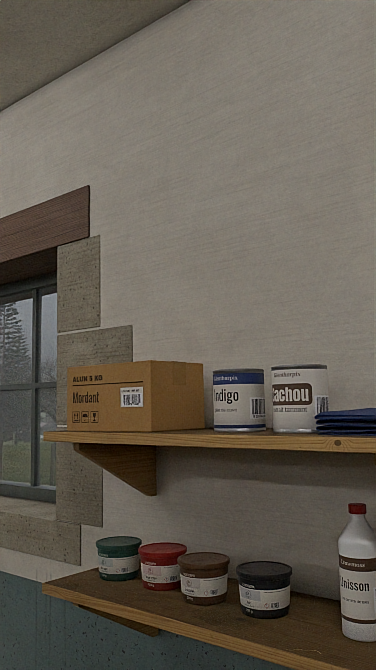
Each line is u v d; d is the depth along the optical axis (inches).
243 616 46.87
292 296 55.89
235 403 49.01
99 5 67.83
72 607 72.24
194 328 63.28
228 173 61.94
